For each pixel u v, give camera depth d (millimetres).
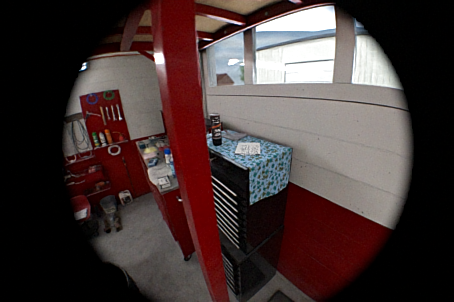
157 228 2228
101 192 2465
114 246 1868
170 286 1464
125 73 2257
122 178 2656
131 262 1683
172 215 1399
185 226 1531
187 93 340
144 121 2661
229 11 873
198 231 477
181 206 1437
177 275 1590
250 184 758
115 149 2454
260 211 899
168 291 1408
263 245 1042
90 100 2027
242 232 911
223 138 1160
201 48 1500
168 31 276
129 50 1223
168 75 304
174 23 278
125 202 2683
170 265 1700
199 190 436
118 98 2285
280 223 1141
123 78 2260
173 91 320
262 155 850
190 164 395
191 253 1689
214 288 637
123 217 2407
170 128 370
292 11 734
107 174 2458
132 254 1793
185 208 491
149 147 2288
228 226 979
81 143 2044
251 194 786
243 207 816
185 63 318
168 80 307
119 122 2391
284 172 919
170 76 307
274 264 1331
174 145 382
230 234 987
